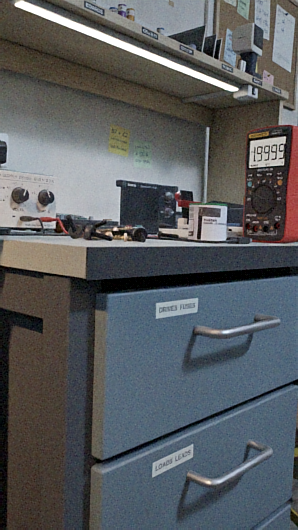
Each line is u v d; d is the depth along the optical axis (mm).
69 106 1251
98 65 1215
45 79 1156
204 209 691
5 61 1071
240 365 644
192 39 1273
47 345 476
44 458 486
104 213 1365
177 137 1558
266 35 1862
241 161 1553
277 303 701
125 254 457
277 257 662
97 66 1223
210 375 597
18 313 563
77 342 464
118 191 1396
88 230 567
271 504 739
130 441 504
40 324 534
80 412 473
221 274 850
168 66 1203
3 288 536
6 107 1126
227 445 637
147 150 1465
